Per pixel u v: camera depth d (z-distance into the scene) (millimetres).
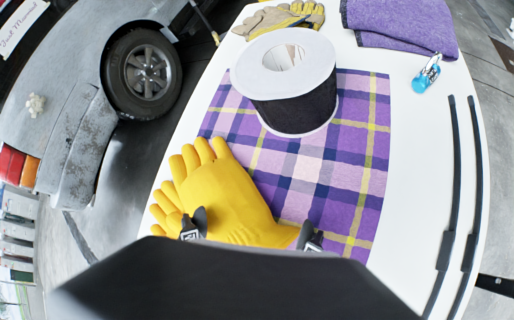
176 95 1592
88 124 898
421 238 163
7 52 317
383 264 174
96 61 853
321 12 334
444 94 199
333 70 188
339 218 213
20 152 506
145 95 1321
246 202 222
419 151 198
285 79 197
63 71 680
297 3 382
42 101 577
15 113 458
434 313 113
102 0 733
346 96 264
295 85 189
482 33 655
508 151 459
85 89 842
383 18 231
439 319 104
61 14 545
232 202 218
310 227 187
